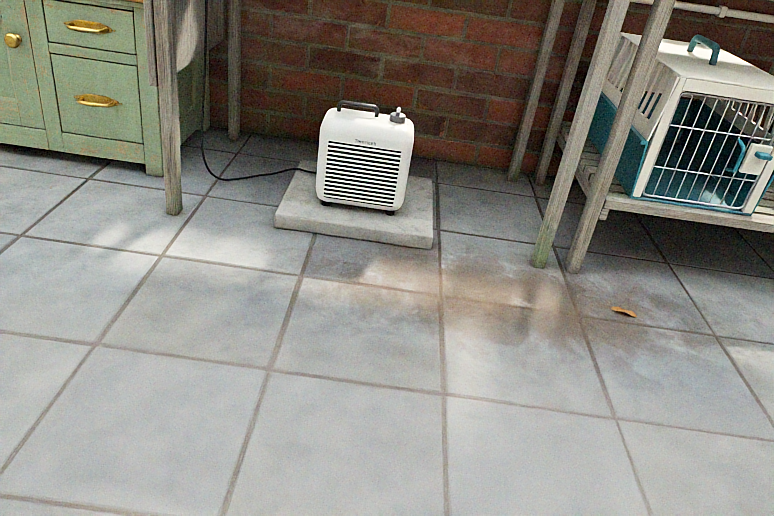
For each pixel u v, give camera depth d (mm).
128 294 1157
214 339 1080
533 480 905
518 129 1893
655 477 941
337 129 1381
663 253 1605
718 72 1297
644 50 1180
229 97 1811
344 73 1838
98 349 1020
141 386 962
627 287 1427
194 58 1492
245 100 1900
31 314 1073
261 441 900
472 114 1878
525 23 1733
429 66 1812
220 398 962
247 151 1819
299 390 1000
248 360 1045
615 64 1589
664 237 1689
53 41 1434
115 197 1473
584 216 1383
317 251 1382
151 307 1134
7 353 985
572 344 1207
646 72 1200
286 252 1360
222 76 1866
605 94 1595
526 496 878
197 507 794
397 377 1058
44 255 1230
